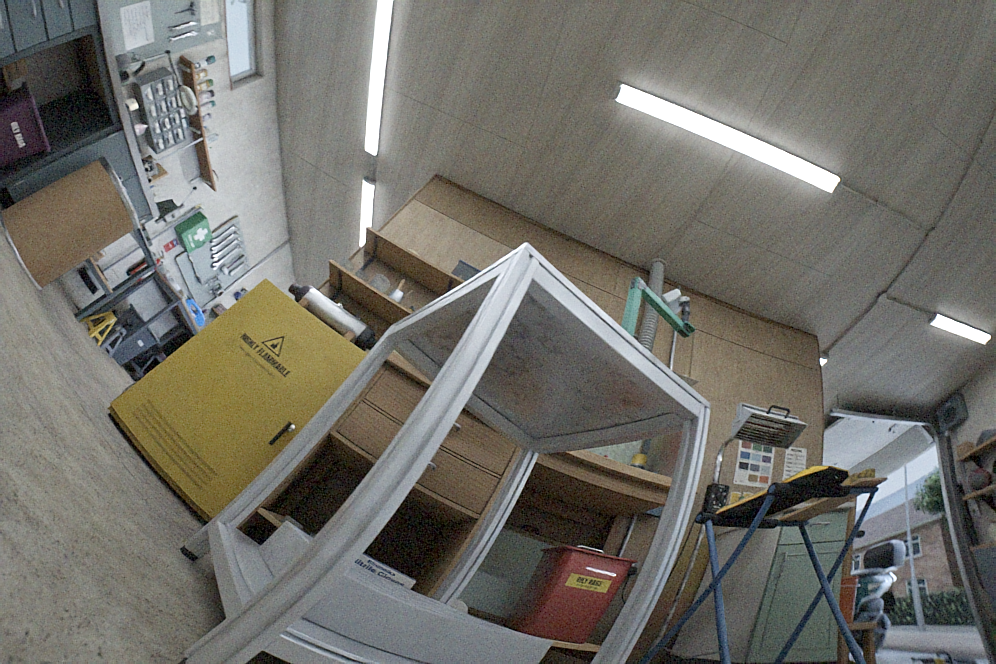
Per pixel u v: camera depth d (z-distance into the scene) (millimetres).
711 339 1963
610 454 1246
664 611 521
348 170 3623
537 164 2615
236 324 1309
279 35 3439
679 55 1932
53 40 1337
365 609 220
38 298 1033
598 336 605
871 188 1500
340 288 2019
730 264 2137
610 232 2517
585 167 2447
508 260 673
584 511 1092
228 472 819
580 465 938
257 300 1426
